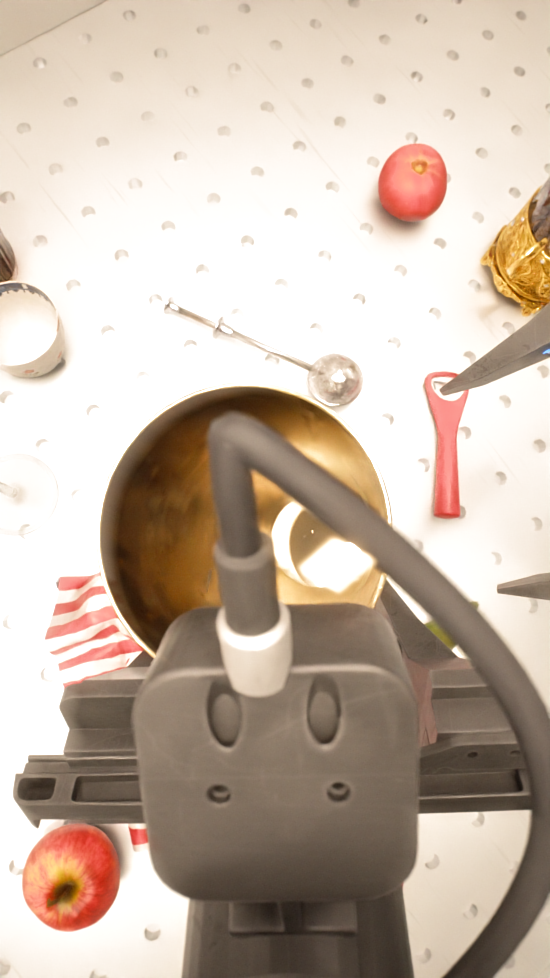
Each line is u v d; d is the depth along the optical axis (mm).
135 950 450
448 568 522
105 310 524
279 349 536
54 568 486
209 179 554
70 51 559
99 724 187
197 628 110
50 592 483
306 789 100
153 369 521
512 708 77
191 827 103
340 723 97
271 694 96
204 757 99
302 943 128
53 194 535
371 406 537
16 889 447
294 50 586
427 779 182
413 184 515
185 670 96
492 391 552
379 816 101
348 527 71
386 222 567
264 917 132
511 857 491
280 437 70
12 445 498
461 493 534
